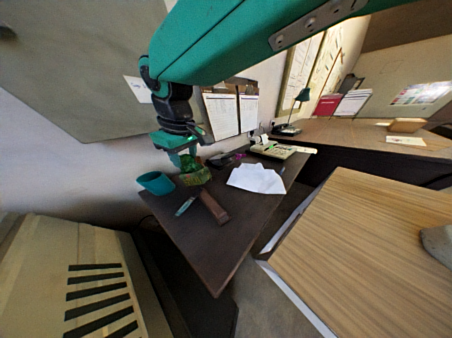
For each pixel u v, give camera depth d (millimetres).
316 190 615
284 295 554
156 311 233
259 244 761
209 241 244
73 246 223
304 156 604
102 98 217
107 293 197
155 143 212
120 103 238
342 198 329
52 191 272
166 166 466
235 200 347
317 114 1555
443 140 625
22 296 133
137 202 445
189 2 75
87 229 282
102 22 182
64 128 201
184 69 108
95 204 347
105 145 304
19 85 158
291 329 469
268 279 607
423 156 482
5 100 189
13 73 152
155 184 339
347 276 183
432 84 3934
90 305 168
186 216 304
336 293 167
